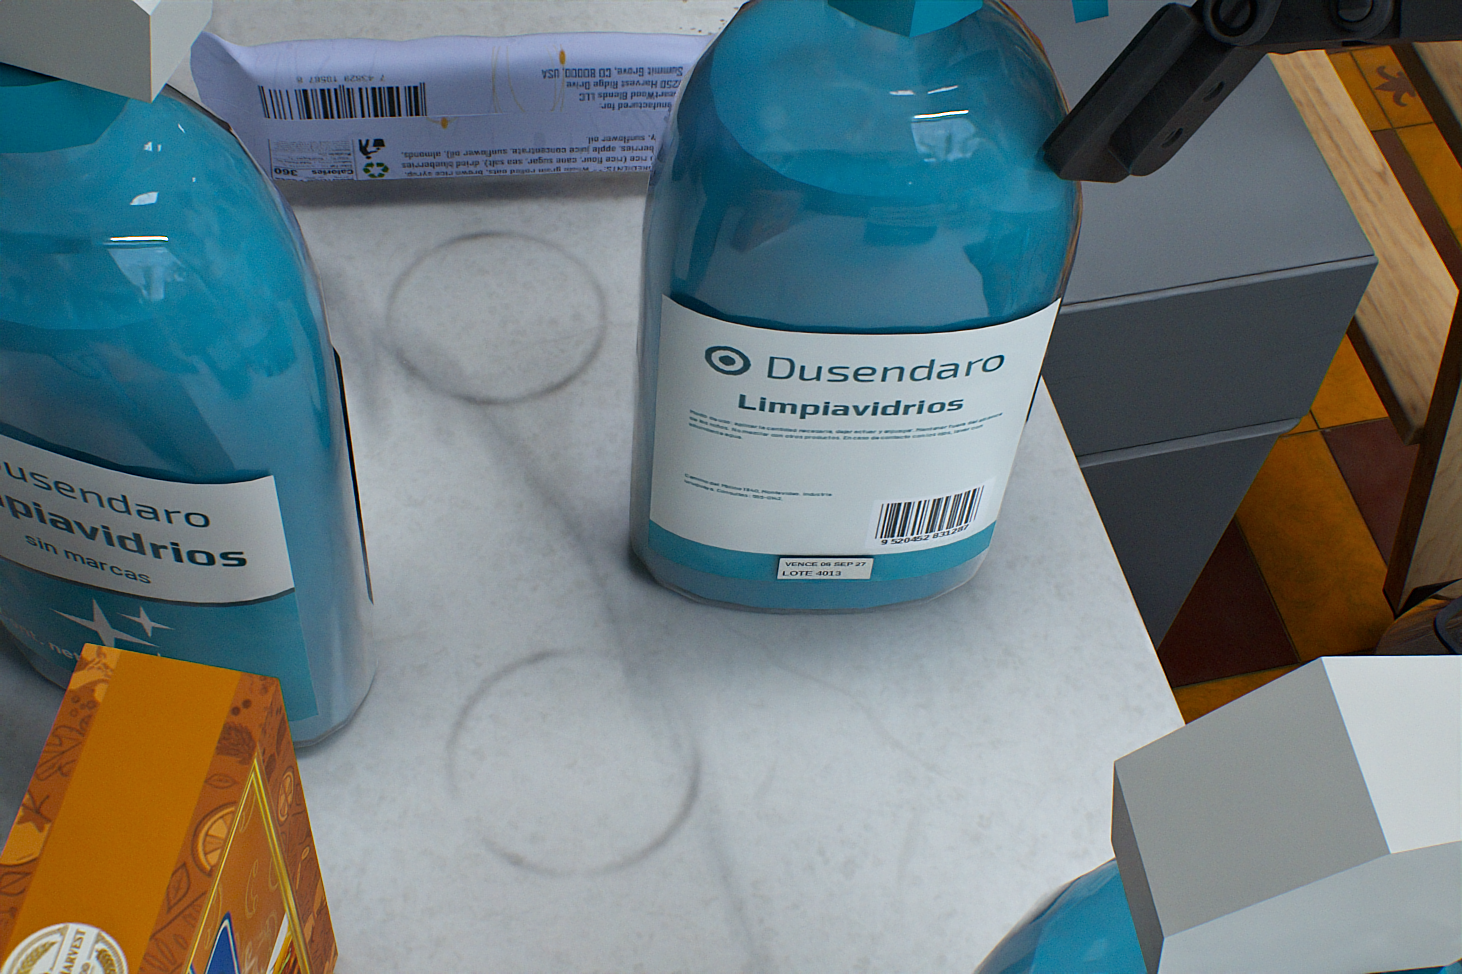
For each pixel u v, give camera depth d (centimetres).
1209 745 26.9
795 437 49.3
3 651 54.4
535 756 53.5
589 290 62.0
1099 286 107.9
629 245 63.1
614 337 61.1
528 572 56.5
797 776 53.6
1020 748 54.4
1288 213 111.4
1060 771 54.1
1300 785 25.9
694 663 55.3
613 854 52.2
